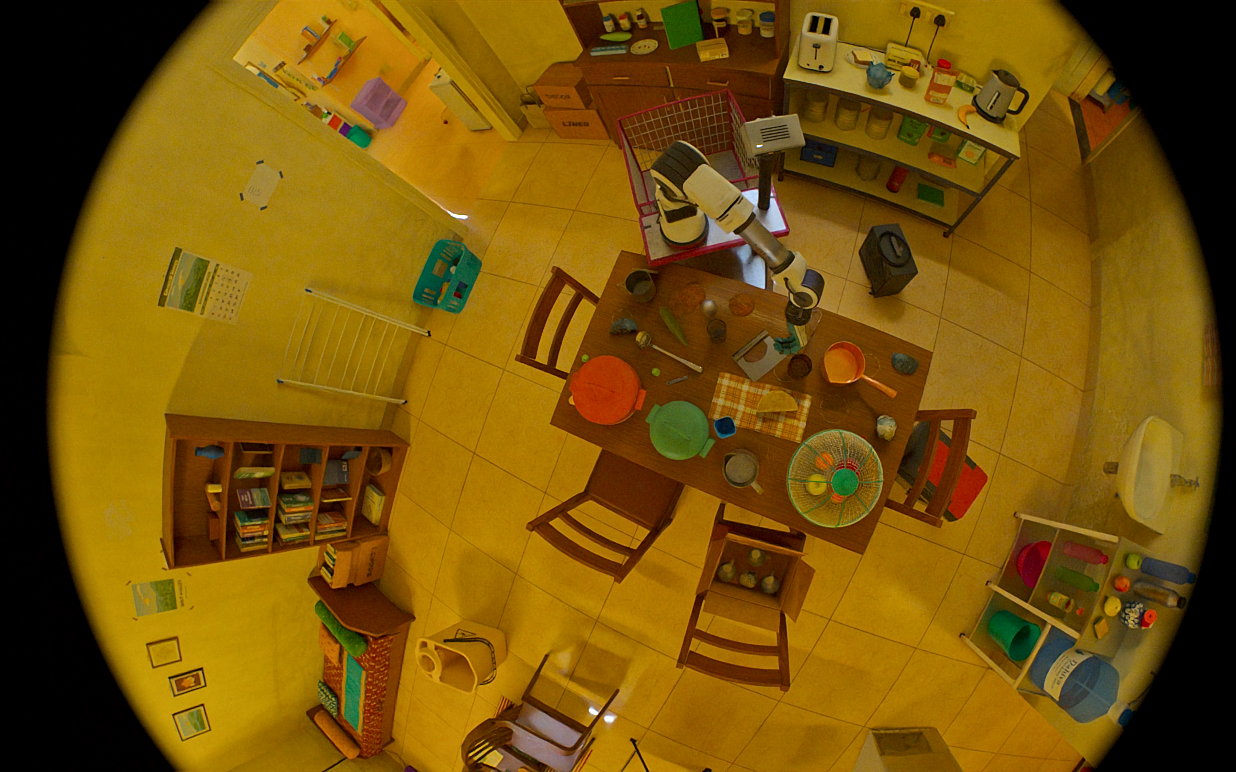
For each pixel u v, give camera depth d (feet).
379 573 8.343
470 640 6.504
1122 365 3.506
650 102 5.802
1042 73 2.320
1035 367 4.927
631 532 6.810
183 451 3.867
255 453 5.345
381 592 8.254
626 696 6.455
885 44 3.595
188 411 3.896
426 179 9.639
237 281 4.180
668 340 4.427
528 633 7.167
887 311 5.924
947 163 4.269
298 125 3.941
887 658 5.216
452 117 9.824
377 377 7.939
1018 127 3.423
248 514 4.989
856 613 5.527
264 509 5.370
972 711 4.417
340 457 7.469
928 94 3.382
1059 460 4.598
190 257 3.252
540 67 6.896
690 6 3.869
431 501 8.169
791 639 5.789
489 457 7.806
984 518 5.024
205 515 4.399
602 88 5.748
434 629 7.873
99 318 2.086
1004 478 4.977
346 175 5.271
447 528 7.969
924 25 2.908
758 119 2.614
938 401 5.522
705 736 5.919
